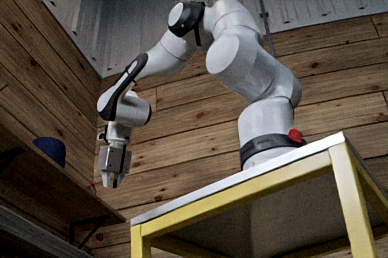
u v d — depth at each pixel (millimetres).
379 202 640
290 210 682
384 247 1724
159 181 2047
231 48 756
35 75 1699
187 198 610
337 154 502
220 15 922
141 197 2034
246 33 836
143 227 645
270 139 729
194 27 985
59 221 1744
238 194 565
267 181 546
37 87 1706
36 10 1751
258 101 858
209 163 2029
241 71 779
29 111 1626
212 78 2229
